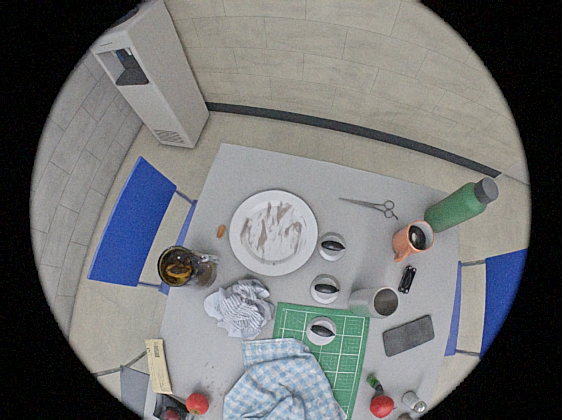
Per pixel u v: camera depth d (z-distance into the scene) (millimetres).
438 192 642
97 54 787
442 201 532
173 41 984
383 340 513
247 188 665
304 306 555
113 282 605
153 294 1271
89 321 1202
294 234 613
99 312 1226
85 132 1156
